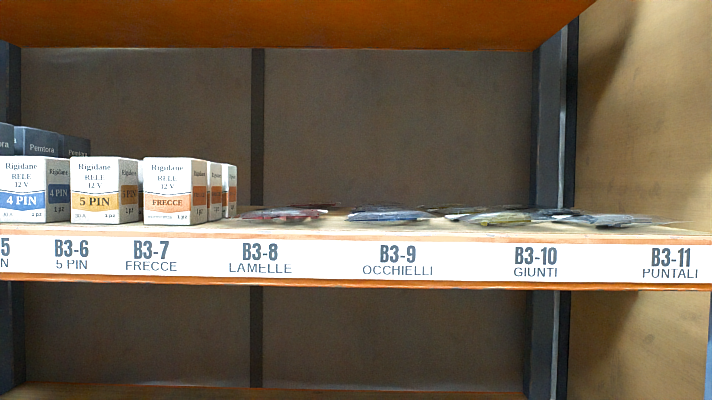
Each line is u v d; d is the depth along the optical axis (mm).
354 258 337
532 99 770
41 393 751
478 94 827
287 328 846
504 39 711
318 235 339
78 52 830
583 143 762
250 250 338
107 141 836
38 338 851
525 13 604
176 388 785
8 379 768
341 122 831
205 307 846
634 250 335
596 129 720
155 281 342
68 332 850
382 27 668
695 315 497
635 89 616
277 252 337
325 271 338
